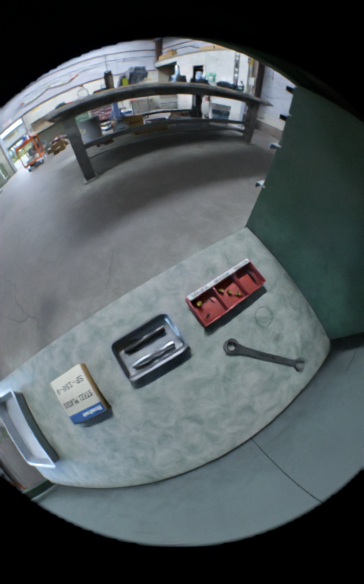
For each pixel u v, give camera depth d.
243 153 1.281
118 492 0.225
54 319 0.653
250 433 0.340
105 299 0.690
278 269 0.537
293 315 0.474
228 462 0.300
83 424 0.346
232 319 0.476
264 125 1.874
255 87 0.917
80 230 0.849
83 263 0.761
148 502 0.168
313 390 0.368
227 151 1.270
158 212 0.873
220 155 1.210
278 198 0.390
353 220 0.196
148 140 1.428
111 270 0.741
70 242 0.818
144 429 0.357
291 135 0.195
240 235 0.589
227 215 0.865
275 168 0.323
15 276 0.752
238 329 0.465
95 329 0.466
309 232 0.357
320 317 0.452
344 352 0.369
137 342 0.434
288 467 0.144
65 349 0.439
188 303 0.482
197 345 0.451
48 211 0.970
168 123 0.924
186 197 0.922
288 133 0.197
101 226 0.849
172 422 0.368
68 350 0.438
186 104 2.525
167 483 0.277
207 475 0.271
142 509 0.126
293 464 0.143
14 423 0.267
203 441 0.340
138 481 0.261
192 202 0.903
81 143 0.710
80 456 0.284
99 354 0.439
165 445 0.336
